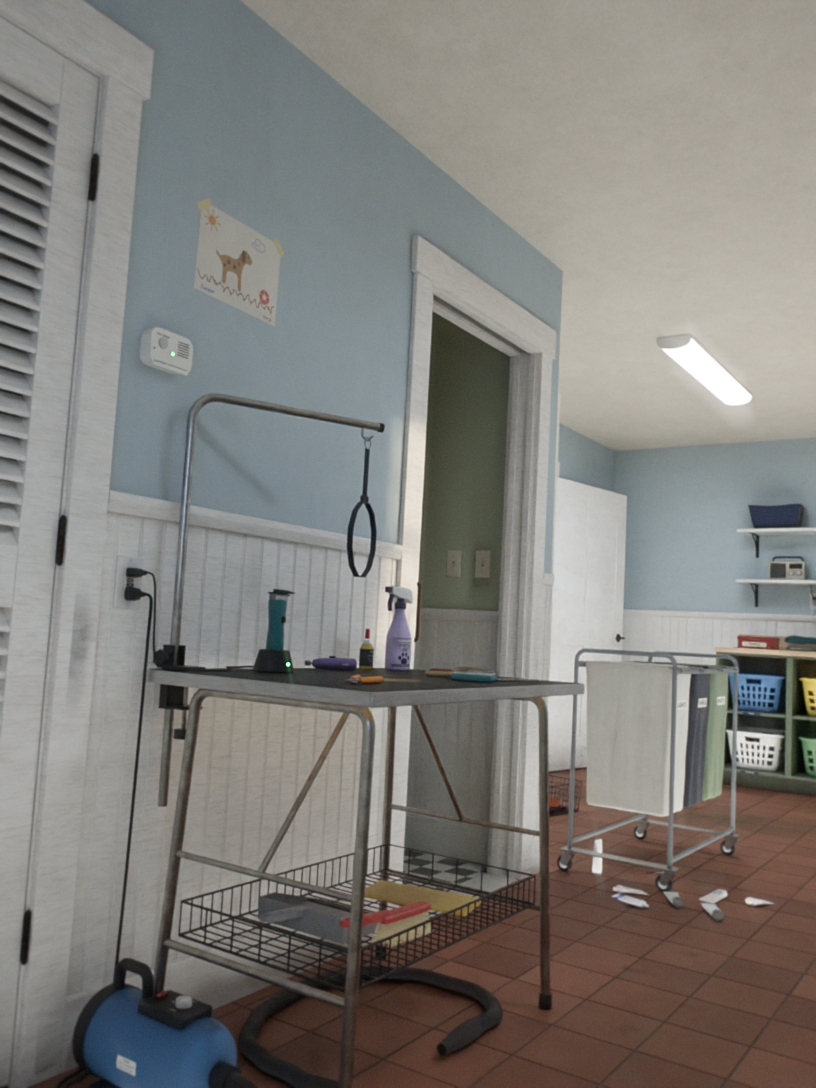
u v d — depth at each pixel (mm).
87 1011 1751
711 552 6920
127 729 1984
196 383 2156
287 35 2411
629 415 6250
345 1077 1612
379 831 2748
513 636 3584
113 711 1954
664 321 4394
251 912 2099
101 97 1939
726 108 2630
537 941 2776
